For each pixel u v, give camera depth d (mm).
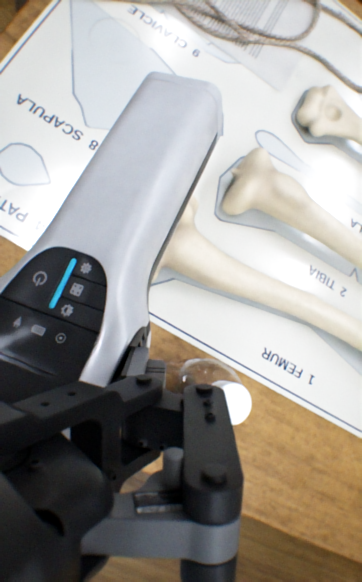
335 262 543
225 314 485
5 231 421
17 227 425
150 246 205
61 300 186
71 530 83
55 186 442
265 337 498
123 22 491
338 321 494
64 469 98
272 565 1316
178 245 425
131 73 486
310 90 549
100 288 186
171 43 508
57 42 462
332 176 559
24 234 426
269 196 468
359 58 608
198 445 109
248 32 546
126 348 185
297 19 578
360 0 1775
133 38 493
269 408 489
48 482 92
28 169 435
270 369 495
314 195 546
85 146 458
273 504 476
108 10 487
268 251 513
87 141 459
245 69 538
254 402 484
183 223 419
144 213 200
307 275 527
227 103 522
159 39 504
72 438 132
